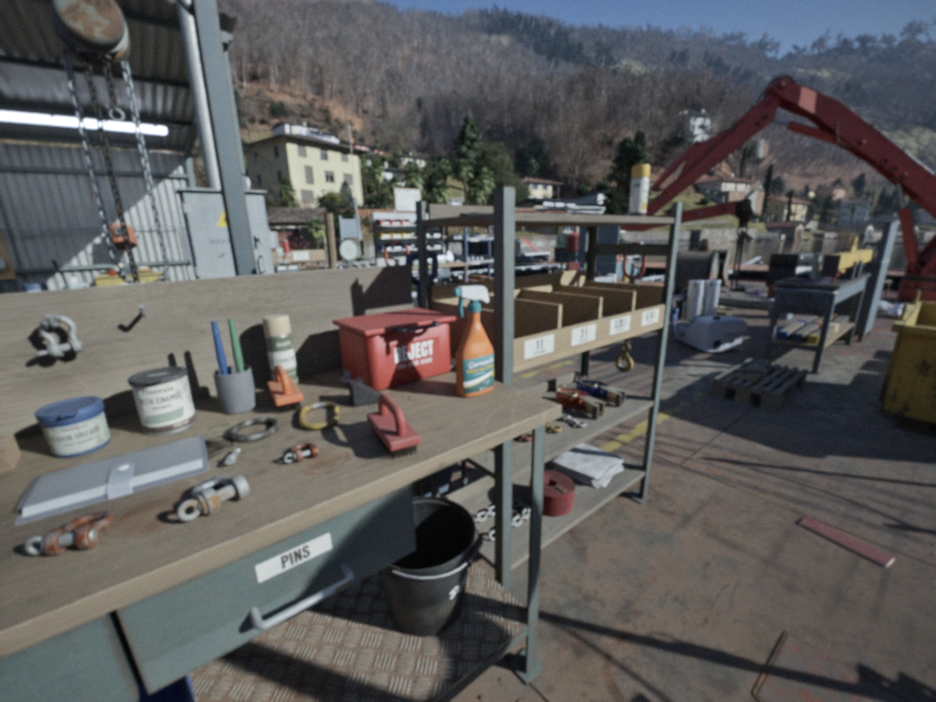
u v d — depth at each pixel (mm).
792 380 3064
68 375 865
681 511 1867
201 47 1128
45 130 3678
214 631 557
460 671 1001
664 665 1193
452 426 849
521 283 1683
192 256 2231
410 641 1081
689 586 1464
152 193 1173
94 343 882
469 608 1177
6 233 3806
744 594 1421
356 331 1017
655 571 1537
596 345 1421
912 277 6900
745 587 1449
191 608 531
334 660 1034
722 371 3741
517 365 1184
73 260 4144
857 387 3277
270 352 1042
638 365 3982
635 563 1578
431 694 950
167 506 606
